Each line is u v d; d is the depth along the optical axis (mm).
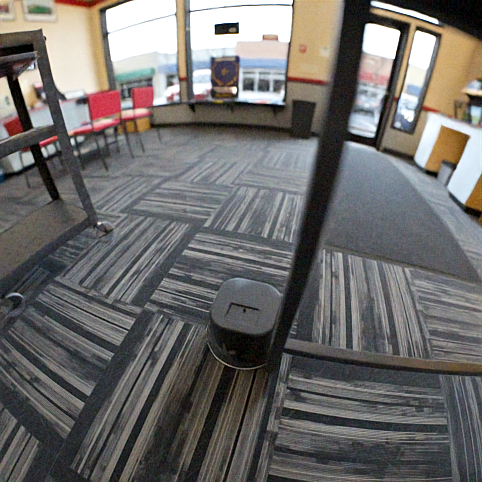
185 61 2927
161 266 984
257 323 597
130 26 2527
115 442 459
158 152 2410
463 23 80
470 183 1623
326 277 983
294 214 1376
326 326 795
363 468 441
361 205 1547
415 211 1590
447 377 618
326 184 223
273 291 683
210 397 594
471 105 1927
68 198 1530
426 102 2463
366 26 111
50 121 2385
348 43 125
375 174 2186
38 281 856
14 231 852
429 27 1684
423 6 84
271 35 2391
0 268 650
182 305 835
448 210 1740
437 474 389
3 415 411
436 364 461
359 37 119
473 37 92
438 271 1049
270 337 616
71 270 929
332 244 1159
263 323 597
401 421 529
